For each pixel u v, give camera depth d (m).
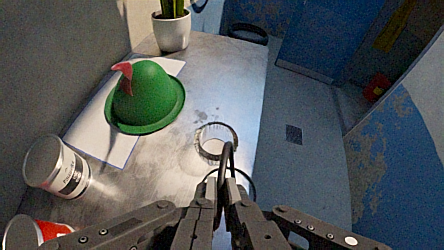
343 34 1.491
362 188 1.110
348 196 1.227
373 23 1.281
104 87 0.451
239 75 0.550
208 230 0.050
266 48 0.687
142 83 0.325
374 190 0.975
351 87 2.192
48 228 0.167
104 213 0.269
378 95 1.954
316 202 1.179
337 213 1.136
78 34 0.326
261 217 0.068
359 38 1.447
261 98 0.502
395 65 1.735
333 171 1.353
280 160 1.356
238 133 0.421
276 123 1.570
